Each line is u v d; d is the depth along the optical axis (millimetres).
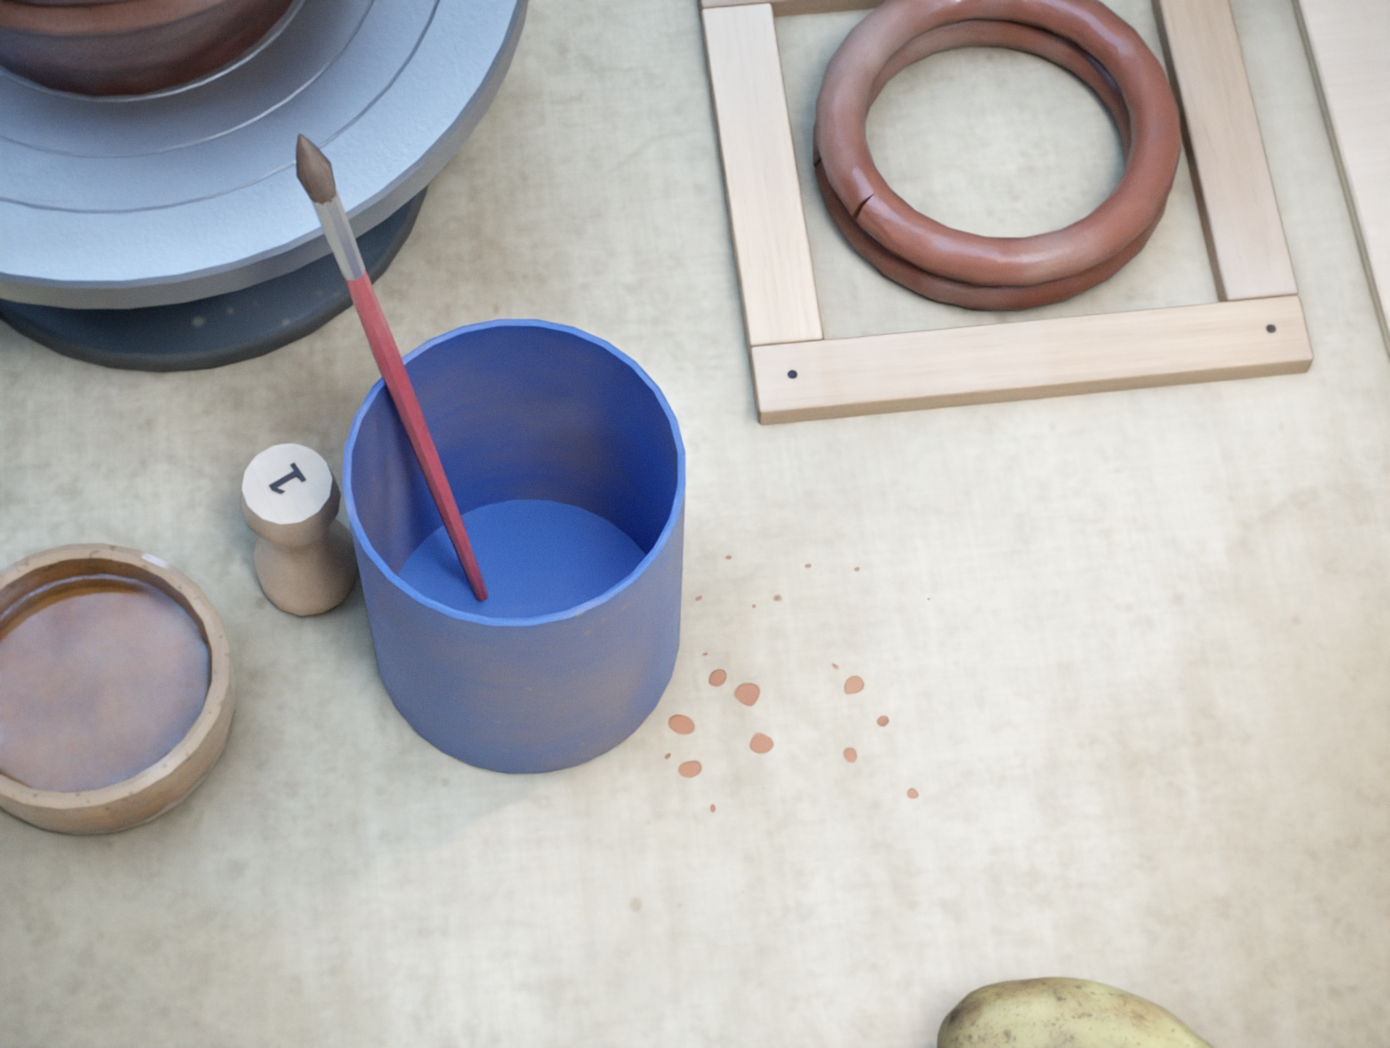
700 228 889
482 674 748
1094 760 816
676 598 780
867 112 899
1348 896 800
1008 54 918
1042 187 897
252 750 813
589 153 899
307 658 826
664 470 772
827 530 846
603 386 771
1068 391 863
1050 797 811
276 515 780
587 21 921
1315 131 907
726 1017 783
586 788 810
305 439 855
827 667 827
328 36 785
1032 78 914
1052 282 868
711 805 808
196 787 804
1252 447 860
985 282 858
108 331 857
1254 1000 787
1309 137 907
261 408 859
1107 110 910
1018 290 867
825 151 873
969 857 803
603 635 739
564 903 796
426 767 812
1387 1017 786
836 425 860
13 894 794
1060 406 864
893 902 798
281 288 862
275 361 866
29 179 764
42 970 785
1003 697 824
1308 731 821
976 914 796
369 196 764
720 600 835
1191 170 897
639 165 898
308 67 781
